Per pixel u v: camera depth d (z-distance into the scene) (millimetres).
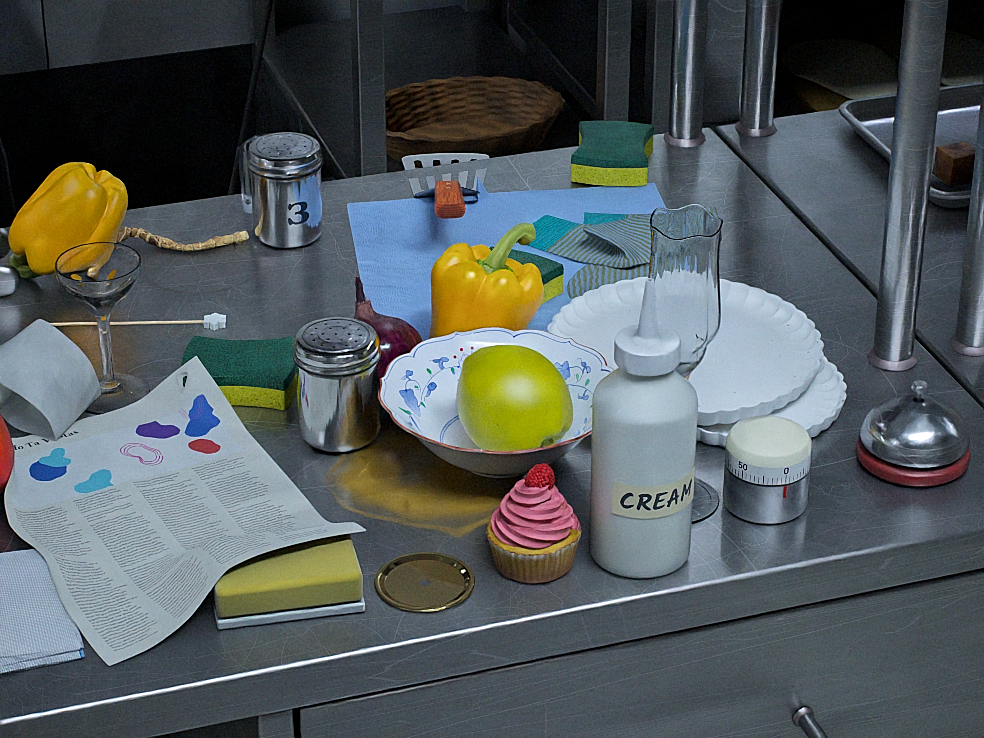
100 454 1817
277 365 1884
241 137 3436
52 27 3884
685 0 2221
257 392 1876
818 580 1712
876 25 3991
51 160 3648
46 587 1652
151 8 3923
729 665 1731
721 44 3571
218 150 3729
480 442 1761
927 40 1792
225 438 1842
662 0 3396
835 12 3960
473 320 1876
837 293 2043
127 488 1778
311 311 2015
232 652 1611
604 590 1673
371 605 1657
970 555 1748
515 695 1679
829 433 1851
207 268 2081
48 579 1657
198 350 1904
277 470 1803
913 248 1881
